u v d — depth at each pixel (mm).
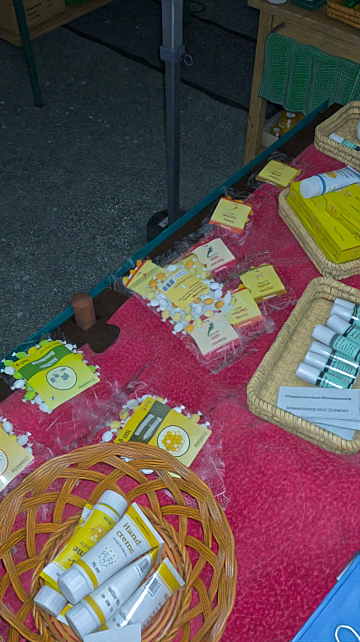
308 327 866
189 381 810
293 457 686
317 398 757
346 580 581
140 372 828
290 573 648
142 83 2774
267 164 1098
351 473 671
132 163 2399
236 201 1026
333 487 664
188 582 641
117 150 2452
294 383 795
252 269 930
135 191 2291
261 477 688
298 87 1565
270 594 642
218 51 2962
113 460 675
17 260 2058
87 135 2515
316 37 1555
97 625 579
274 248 983
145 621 602
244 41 3028
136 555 625
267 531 665
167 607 634
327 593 633
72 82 2775
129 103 2669
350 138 1166
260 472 691
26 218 2192
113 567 602
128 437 738
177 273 883
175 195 1941
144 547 633
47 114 2611
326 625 551
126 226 2169
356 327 840
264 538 664
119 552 611
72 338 867
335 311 837
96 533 631
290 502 667
